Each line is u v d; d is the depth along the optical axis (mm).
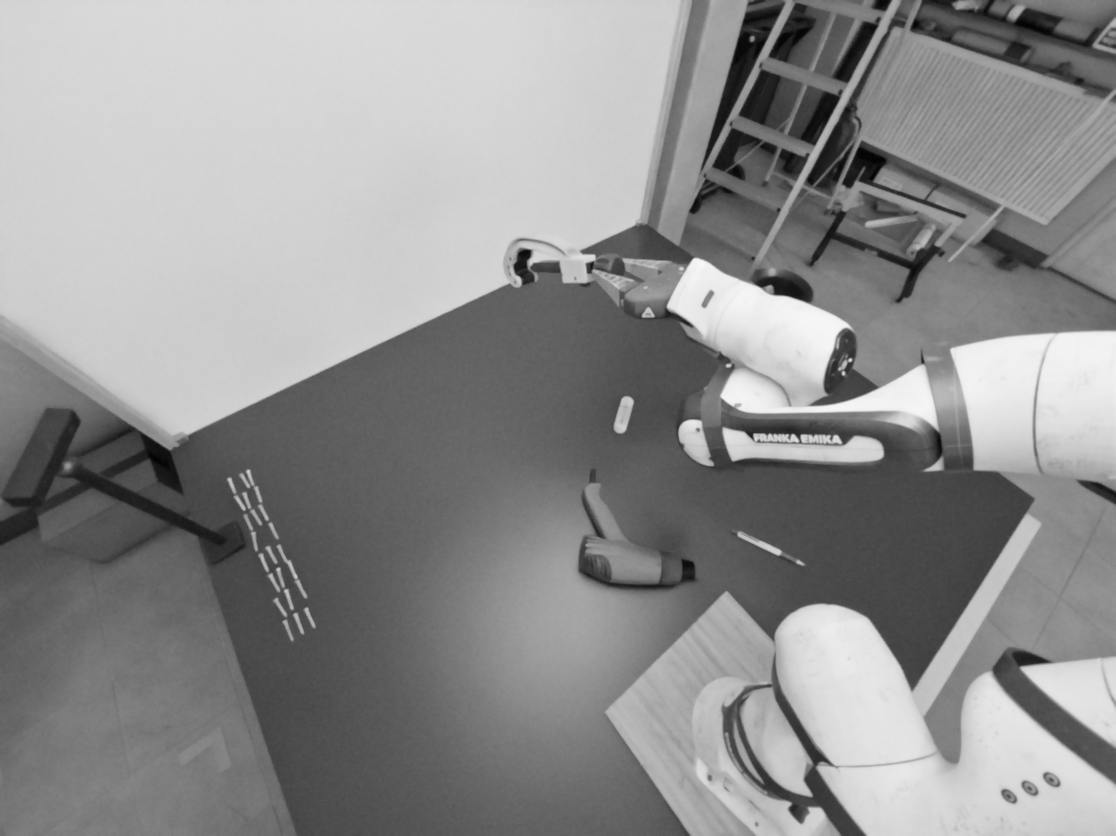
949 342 2292
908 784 330
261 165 693
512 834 595
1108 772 241
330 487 873
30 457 489
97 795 1164
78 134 545
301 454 912
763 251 2252
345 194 804
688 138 1478
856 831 338
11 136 511
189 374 844
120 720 1262
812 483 918
